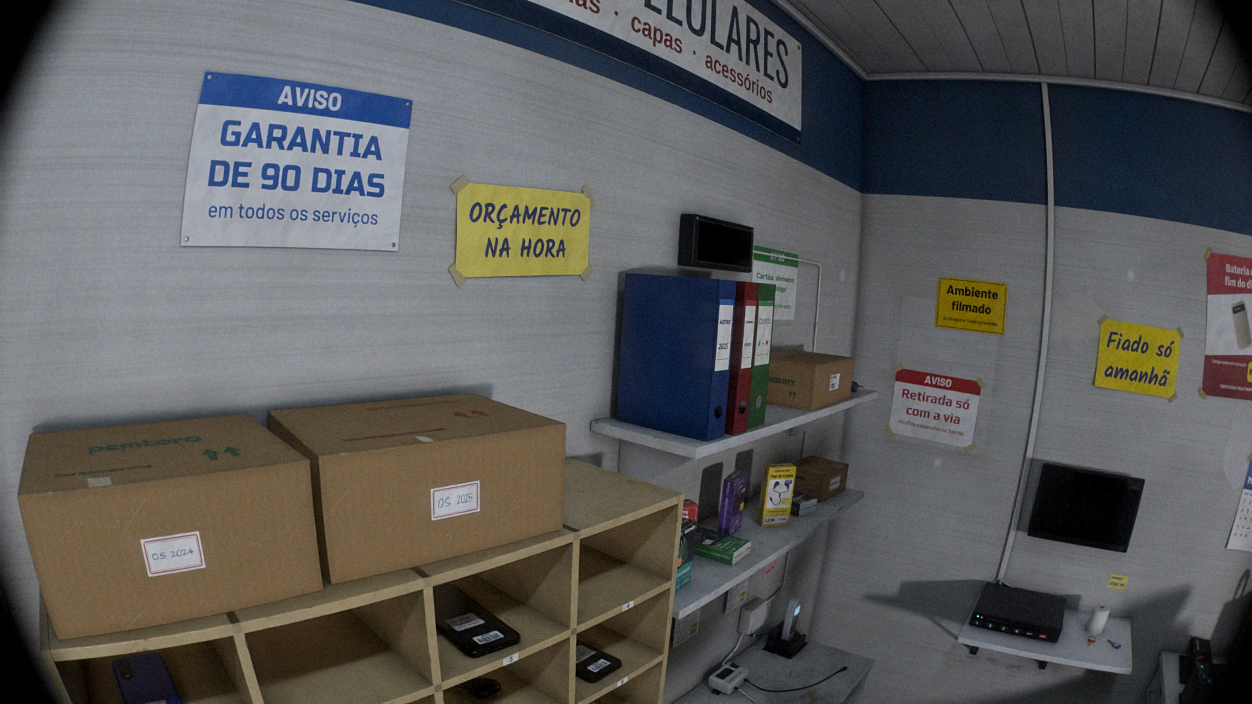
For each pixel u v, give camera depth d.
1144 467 1.362
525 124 0.900
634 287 1.068
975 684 1.700
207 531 0.414
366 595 0.522
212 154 0.550
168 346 0.543
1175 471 1.283
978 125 1.678
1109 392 1.451
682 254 1.214
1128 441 1.404
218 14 0.510
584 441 1.085
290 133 0.623
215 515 0.421
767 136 1.445
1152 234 1.322
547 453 0.712
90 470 0.353
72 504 0.307
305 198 0.656
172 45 0.475
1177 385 1.287
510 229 0.906
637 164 1.103
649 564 0.938
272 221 0.627
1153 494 1.333
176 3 0.461
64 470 0.335
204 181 0.549
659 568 0.925
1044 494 1.534
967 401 1.768
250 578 0.447
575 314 1.033
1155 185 1.295
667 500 0.875
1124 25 0.979
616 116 1.046
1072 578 1.507
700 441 0.992
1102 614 1.302
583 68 0.971
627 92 1.059
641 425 1.072
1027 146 1.578
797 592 1.962
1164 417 1.318
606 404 1.118
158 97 0.480
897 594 1.919
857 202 1.937
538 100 0.911
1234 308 1.126
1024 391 1.644
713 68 1.242
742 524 1.391
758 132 1.411
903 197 1.875
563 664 0.763
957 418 1.790
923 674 1.835
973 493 1.755
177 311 0.548
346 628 0.665
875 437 1.980
